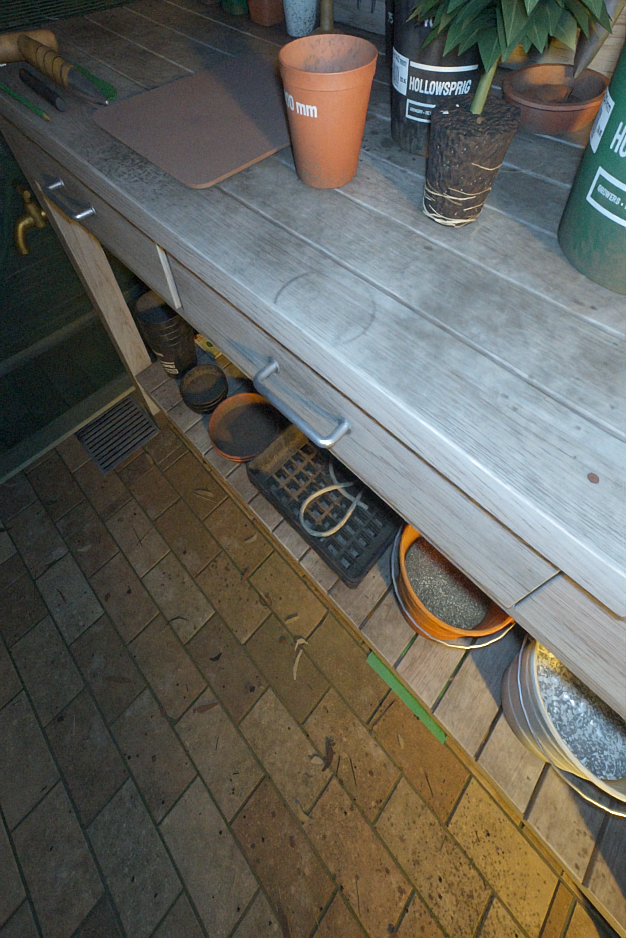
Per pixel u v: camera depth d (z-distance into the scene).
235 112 0.536
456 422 0.269
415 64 0.411
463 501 0.310
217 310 0.463
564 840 0.646
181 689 0.980
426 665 0.776
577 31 0.527
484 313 0.325
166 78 0.620
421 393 0.282
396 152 0.479
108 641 1.040
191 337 1.107
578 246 0.341
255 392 1.148
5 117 0.625
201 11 0.801
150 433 1.385
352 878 0.803
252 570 1.131
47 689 0.987
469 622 0.705
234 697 0.967
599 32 0.481
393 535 0.818
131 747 0.922
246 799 0.870
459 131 0.329
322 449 1.017
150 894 0.801
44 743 0.931
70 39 0.714
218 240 0.389
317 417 0.421
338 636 1.034
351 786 0.875
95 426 1.406
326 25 0.655
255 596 1.091
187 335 1.078
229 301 0.390
